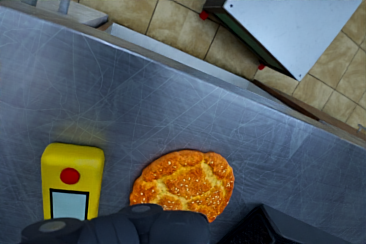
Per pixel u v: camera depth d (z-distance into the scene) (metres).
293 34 0.788
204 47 1.043
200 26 0.994
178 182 0.171
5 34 0.110
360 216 0.312
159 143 0.165
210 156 0.173
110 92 0.139
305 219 0.267
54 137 0.144
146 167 0.170
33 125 0.137
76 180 0.134
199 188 0.178
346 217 0.298
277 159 0.202
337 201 0.267
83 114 0.142
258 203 0.226
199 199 0.185
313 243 0.225
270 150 0.194
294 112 0.214
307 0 0.739
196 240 0.083
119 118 0.149
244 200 0.218
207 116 0.163
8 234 0.174
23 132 0.138
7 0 0.121
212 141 0.175
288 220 0.235
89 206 0.150
